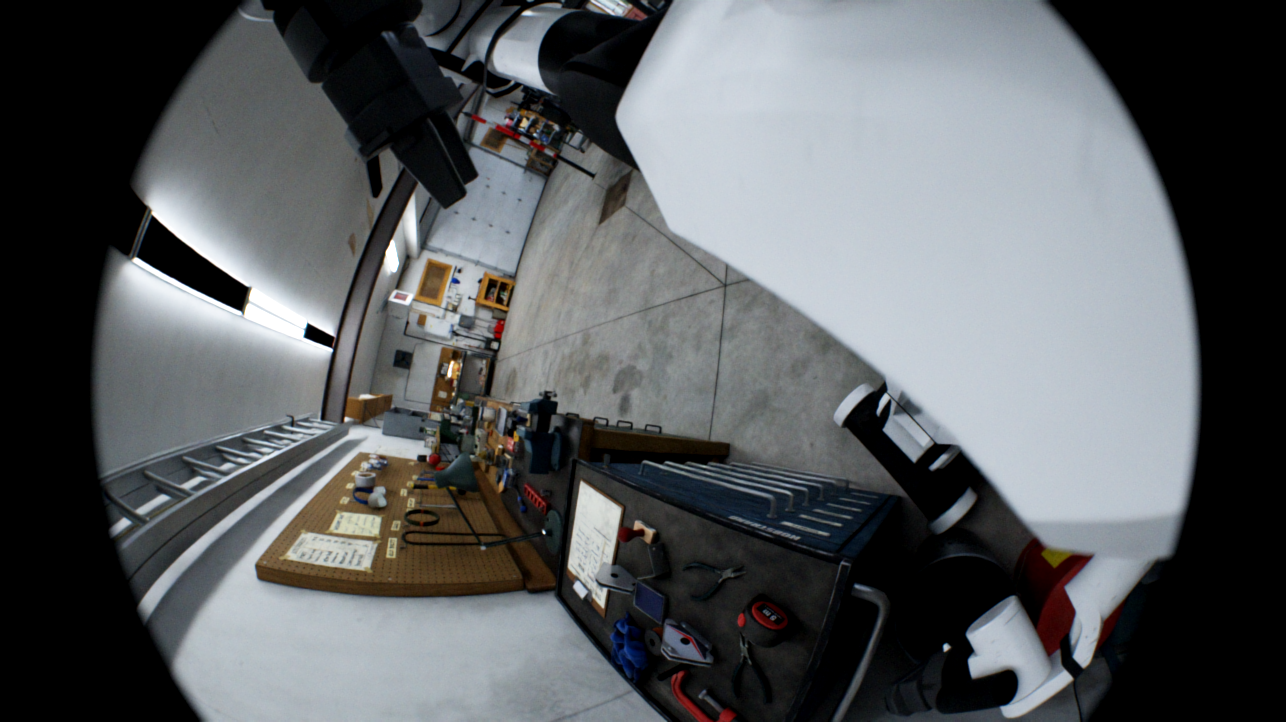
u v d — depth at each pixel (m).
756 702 0.311
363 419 2.853
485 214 7.248
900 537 0.843
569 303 3.862
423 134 0.123
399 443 2.553
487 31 0.163
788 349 1.404
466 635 0.584
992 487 0.620
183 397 0.464
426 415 3.346
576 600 0.745
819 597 0.309
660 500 0.578
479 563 0.899
